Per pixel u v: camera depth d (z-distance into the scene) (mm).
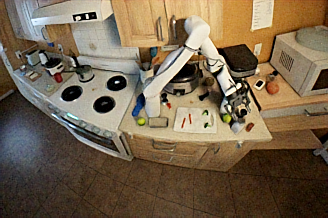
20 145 868
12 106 1666
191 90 613
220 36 455
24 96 1844
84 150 868
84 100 883
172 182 322
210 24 479
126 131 525
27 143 922
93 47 1331
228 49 527
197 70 646
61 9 824
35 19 991
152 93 519
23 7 1327
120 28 745
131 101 763
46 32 1173
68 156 786
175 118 490
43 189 367
